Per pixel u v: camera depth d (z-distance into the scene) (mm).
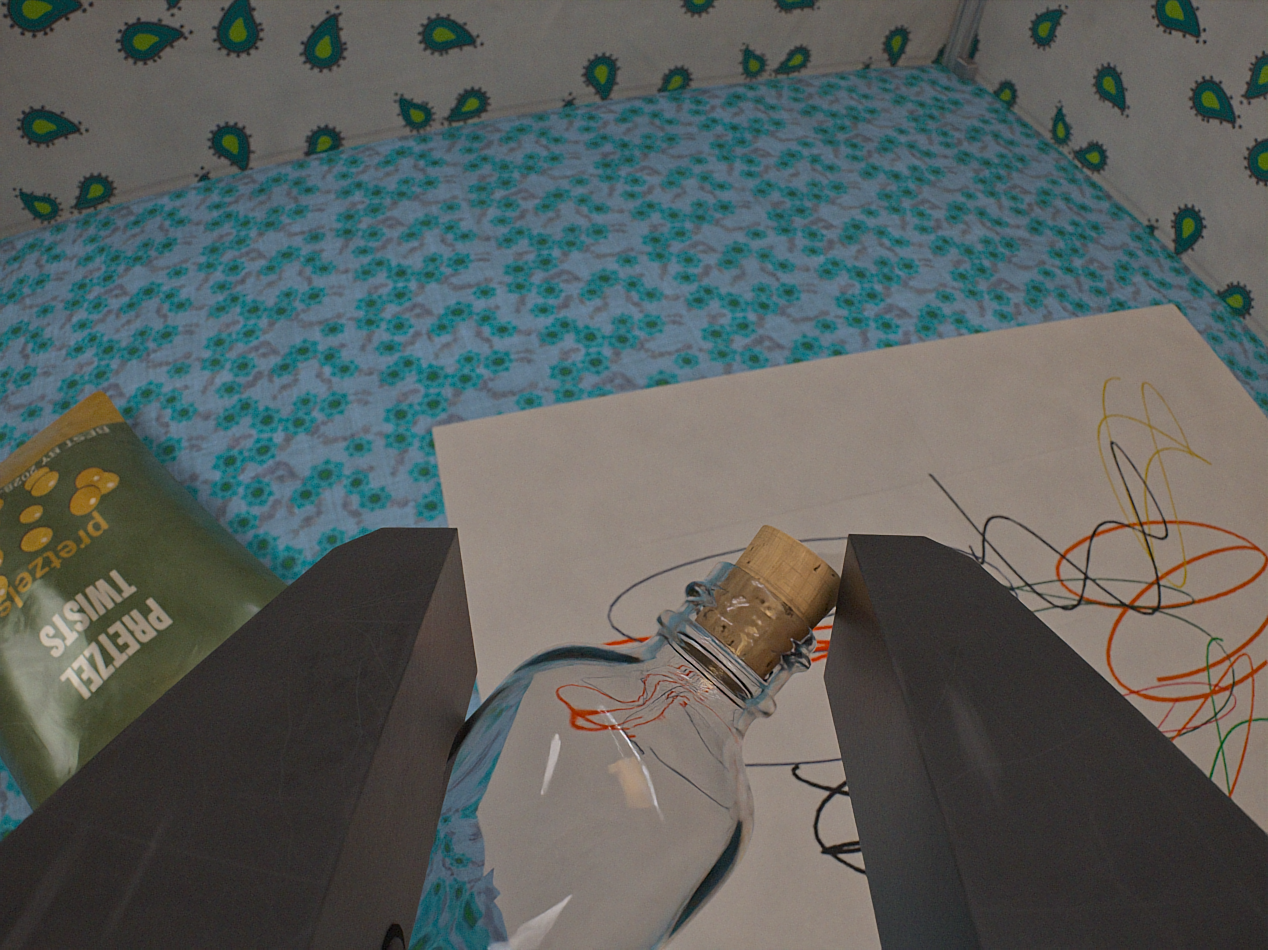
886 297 570
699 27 687
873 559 97
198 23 521
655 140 676
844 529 449
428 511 441
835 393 510
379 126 649
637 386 505
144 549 362
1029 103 741
